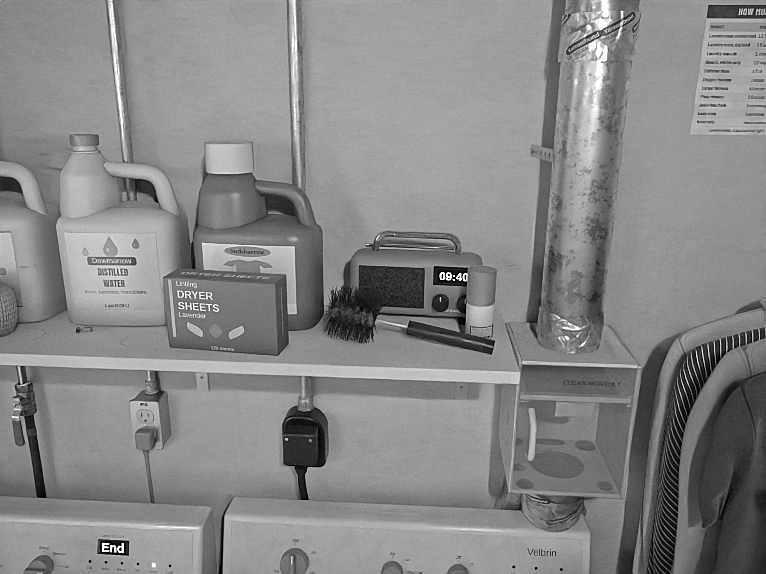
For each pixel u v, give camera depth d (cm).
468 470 129.8
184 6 107.9
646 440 125.4
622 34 91.0
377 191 114.8
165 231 101.5
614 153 96.8
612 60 91.8
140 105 113.1
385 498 133.0
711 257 114.3
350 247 118.0
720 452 86.4
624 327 119.0
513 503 124.2
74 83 112.7
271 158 114.3
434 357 94.3
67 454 135.0
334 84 109.9
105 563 118.8
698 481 95.3
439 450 129.0
